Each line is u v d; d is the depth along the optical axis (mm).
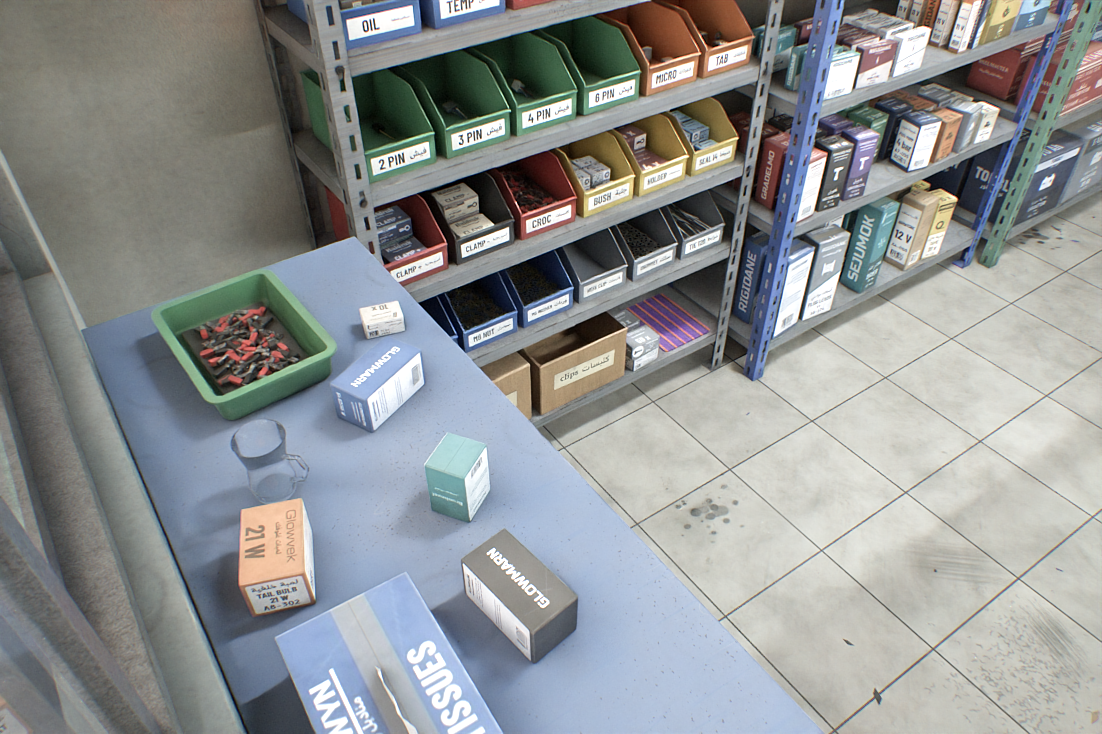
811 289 2273
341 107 1291
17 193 1174
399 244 1625
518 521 819
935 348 2433
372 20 1272
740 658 707
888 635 1742
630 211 1808
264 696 687
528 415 2022
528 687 690
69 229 1456
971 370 2359
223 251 1645
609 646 717
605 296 1944
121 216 1495
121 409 946
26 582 397
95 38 1319
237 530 815
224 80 1467
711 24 1843
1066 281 2673
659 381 2341
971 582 1836
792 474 2077
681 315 2333
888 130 2227
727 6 1785
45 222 1427
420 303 1853
